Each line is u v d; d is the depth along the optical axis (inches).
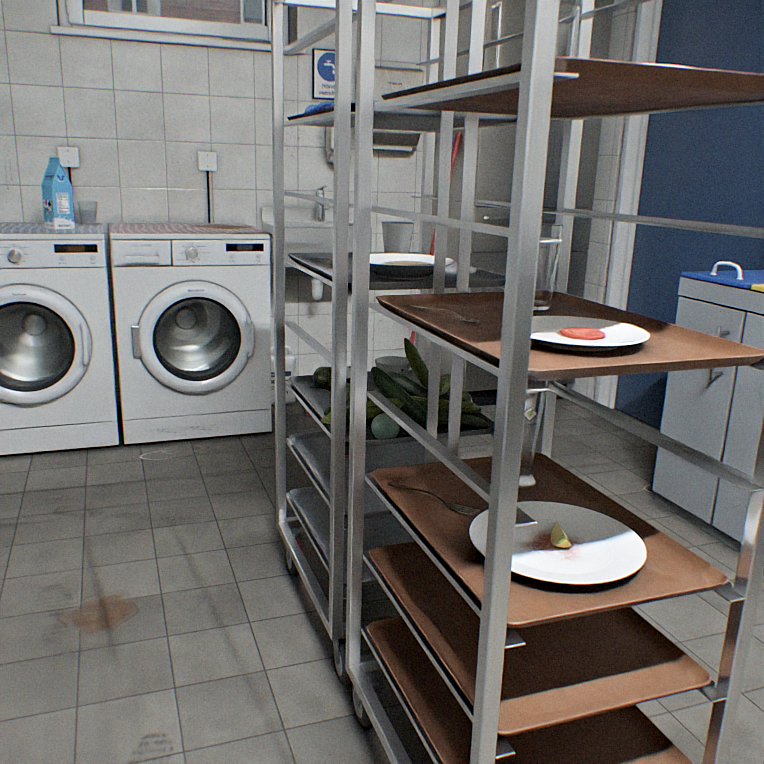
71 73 123.94
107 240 132.63
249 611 77.04
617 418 50.62
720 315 91.45
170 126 131.11
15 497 101.35
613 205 138.50
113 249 111.30
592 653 46.75
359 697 57.76
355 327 52.54
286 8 139.06
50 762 56.99
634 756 47.32
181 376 118.65
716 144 118.90
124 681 66.11
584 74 31.01
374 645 57.77
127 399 118.01
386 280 63.71
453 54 54.64
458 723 49.70
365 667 60.62
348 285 58.25
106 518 96.17
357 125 49.16
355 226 50.96
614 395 146.93
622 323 43.99
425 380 76.24
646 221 46.96
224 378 120.41
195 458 116.62
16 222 125.07
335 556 62.61
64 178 113.59
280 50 70.73
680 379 98.65
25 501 100.25
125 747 58.67
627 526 47.31
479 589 41.34
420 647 57.50
